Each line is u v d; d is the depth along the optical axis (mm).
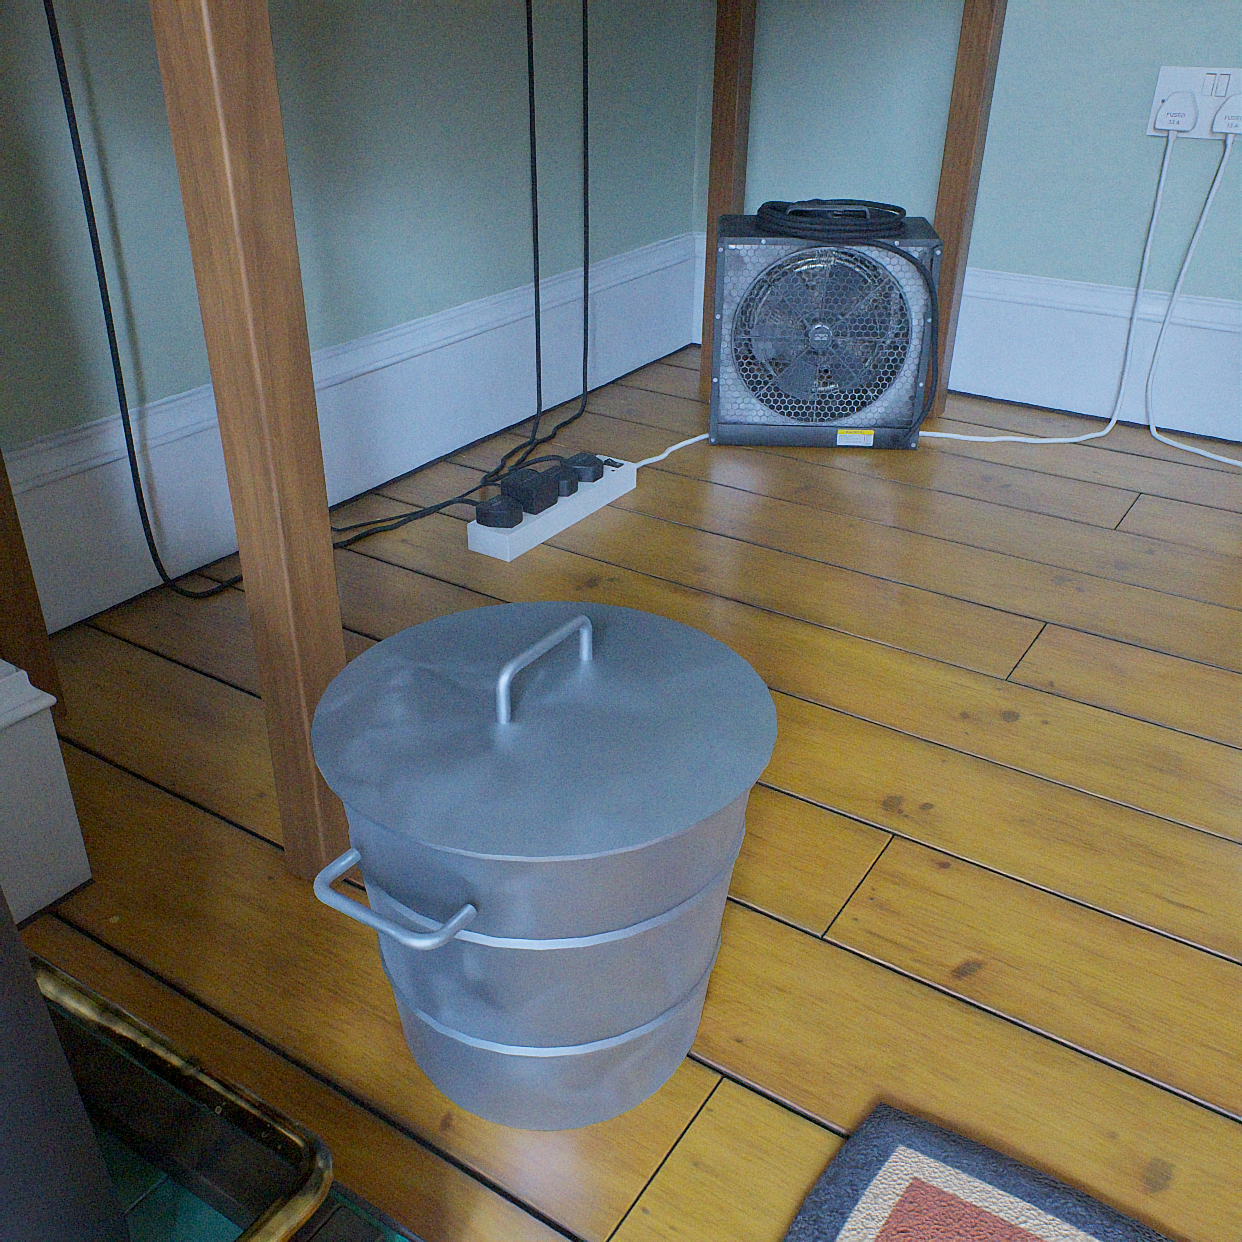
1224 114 1636
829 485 1649
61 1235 532
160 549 1345
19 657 1073
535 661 723
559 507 1489
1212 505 1599
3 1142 490
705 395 1985
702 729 670
